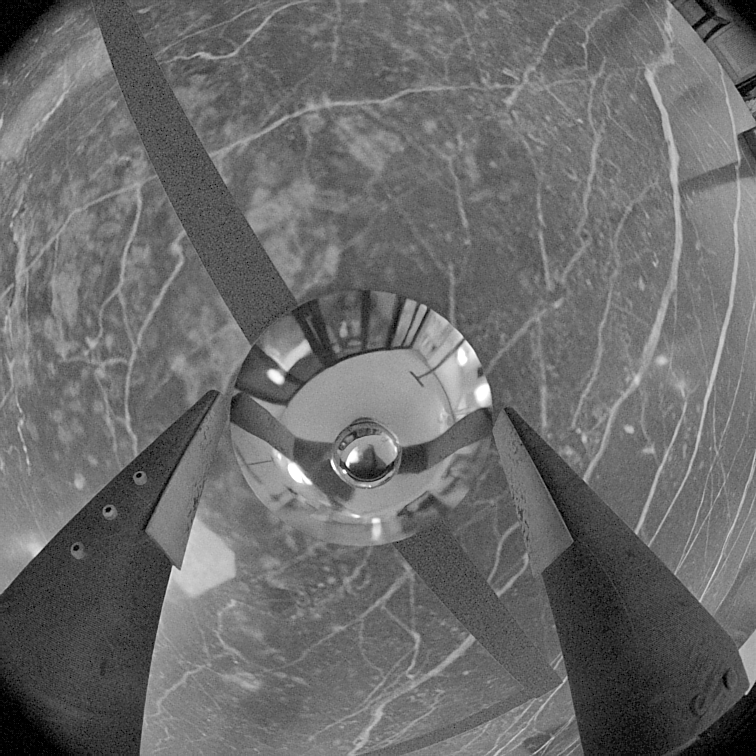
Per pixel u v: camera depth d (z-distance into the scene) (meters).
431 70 0.104
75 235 0.093
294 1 0.092
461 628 0.127
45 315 0.094
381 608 0.121
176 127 0.094
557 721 0.152
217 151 0.098
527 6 0.103
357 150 0.105
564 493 0.073
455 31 0.102
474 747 0.144
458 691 0.133
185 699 0.117
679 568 0.145
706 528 0.145
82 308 0.097
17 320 0.092
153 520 0.054
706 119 0.122
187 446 0.074
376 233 0.108
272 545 0.114
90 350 0.099
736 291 0.132
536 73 0.108
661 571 0.051
